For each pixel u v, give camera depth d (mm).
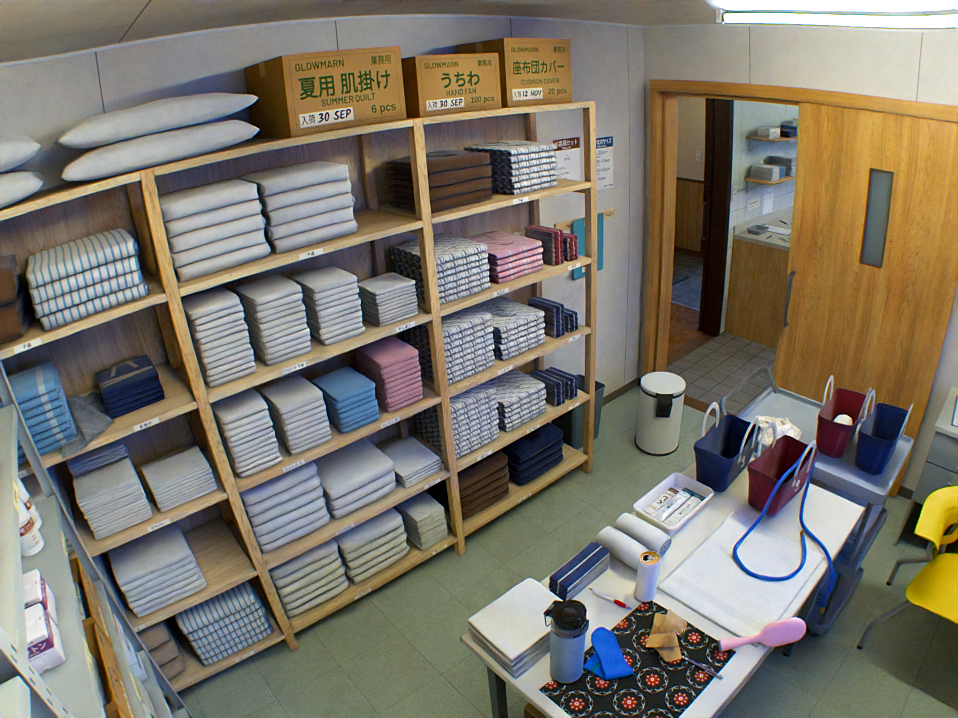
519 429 2843
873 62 2238
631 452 3465
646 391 3289
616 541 1654
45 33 1143
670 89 3112
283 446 2126
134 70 1645
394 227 2040
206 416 1778
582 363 3673
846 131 2436
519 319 2658
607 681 1290
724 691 1212
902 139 2228
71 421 1557
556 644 1227
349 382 2233
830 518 1695
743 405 3820
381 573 2547
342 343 2064
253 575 2055
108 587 1713
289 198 1805
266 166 2065
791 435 2035
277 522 2119
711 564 1596
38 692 604
